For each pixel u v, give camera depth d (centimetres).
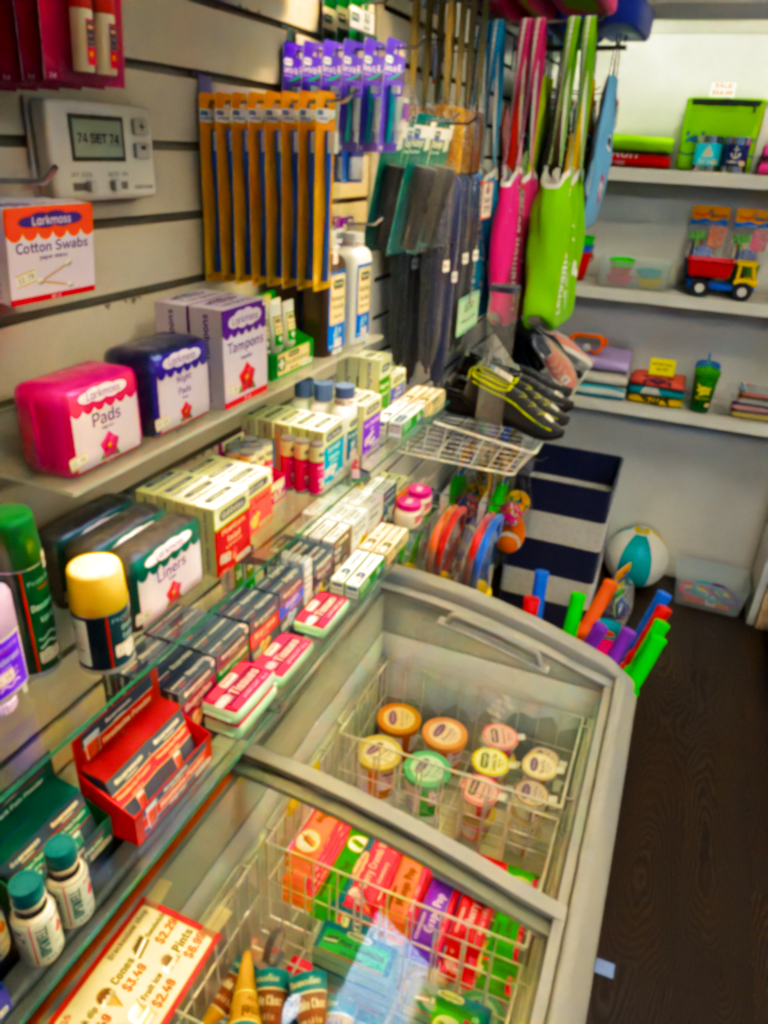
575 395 300.4
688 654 290.4
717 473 317.5
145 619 70.1
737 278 261.6
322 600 114.1
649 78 269.8
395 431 121.8
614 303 306.3
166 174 82.9
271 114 82.8
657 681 274.5
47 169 65.5
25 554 59.3
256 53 93.5
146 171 76.1
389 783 155.3
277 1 95.2
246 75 92.6
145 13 74.8
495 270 170.6
